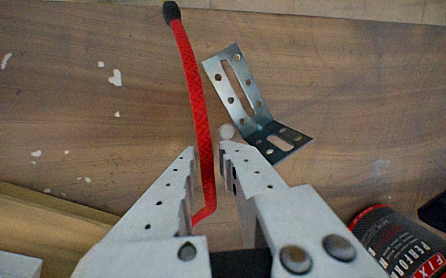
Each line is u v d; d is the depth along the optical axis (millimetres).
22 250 145
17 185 149
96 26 135
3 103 134
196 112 96
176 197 75
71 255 154
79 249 154
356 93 196
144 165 167
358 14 1103
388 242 198
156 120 160
